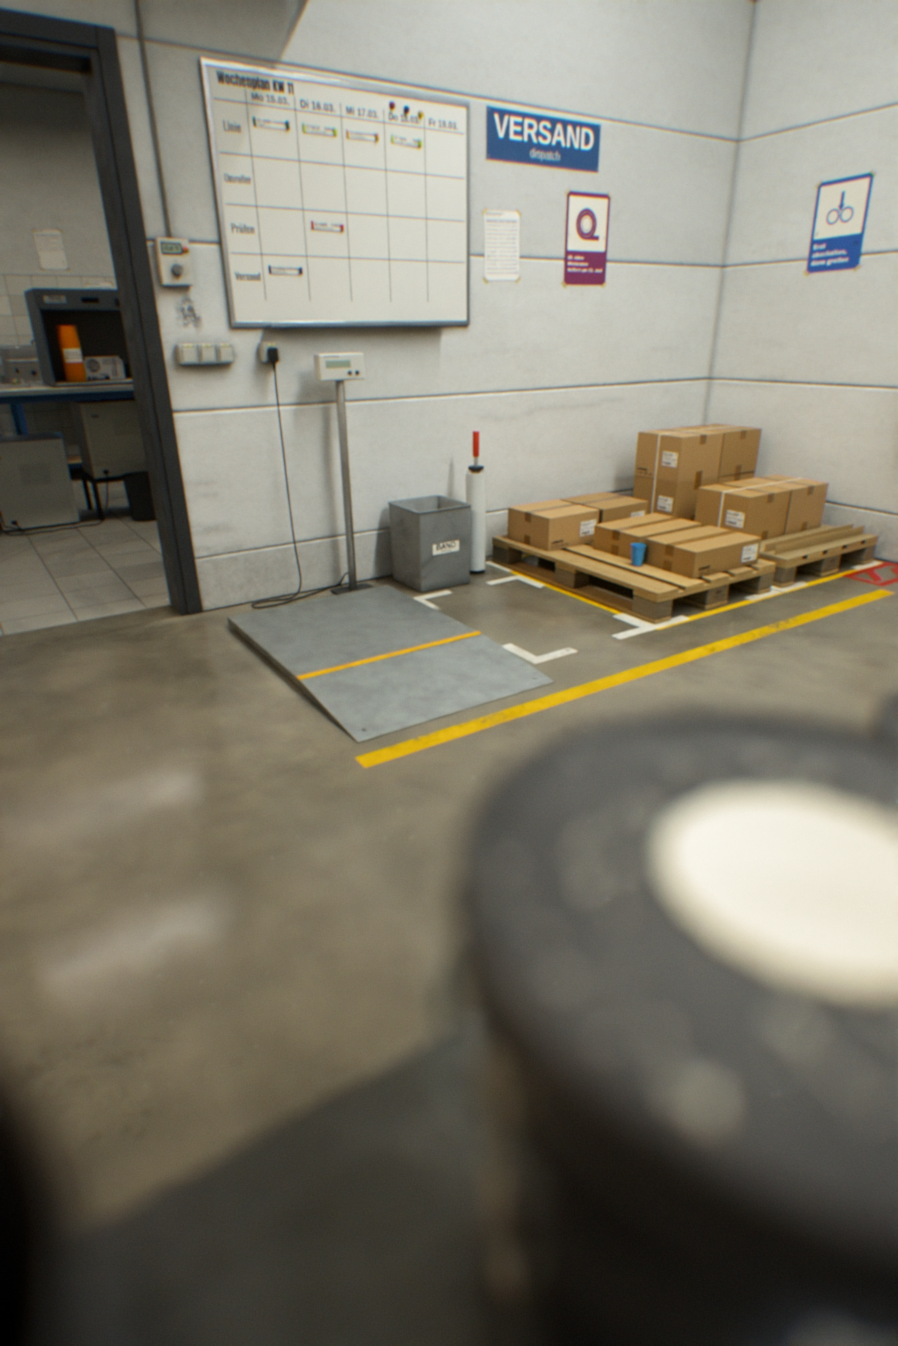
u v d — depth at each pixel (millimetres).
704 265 4456
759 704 2582
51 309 4646
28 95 6045
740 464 4411
